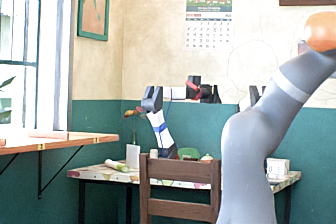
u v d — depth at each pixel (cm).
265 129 227.3
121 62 431.6
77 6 379.0
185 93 368.1
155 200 316.0
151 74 426.2
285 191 397.9
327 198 389.2
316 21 211.4
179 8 418.7
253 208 227.5
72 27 358.1
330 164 388.3
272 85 224.6
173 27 420.4
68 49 355.5
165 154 363.9
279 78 222.9
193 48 415.9
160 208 315.3
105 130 416.1
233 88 407.8
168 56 421.9
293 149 395.8
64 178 374.6
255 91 334.1
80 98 387.0
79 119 387.0
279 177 363.5
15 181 332.3
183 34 417.9
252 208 227.4
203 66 414.1
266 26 399.8
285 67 222.6
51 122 360.0
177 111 420.6
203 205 305.3
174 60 420.6
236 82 407.1
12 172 329.7
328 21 209.2
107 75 415.3
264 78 401.0
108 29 410.2
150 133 427.3
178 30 419.3
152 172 315.0
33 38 360.0
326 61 221.6
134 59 430.0
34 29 359.7
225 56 409.1
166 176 312.0
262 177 227.8
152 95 357.8
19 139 293.8
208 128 413.9
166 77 422.7
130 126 432.0
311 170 392.3
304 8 391.6
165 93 358.4
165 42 422.4
